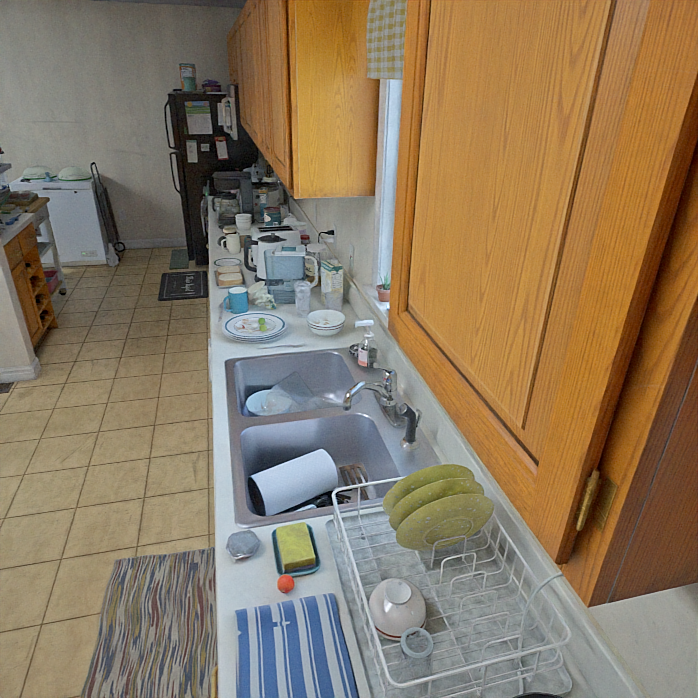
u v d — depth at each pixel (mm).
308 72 1670
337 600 1046
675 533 412
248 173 3576
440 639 973
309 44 1635
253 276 2708
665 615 750
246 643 955
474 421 558
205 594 2071
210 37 5363
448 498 983
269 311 2313
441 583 1081
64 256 5433
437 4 554
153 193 5904
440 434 1470
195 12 5238
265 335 2012
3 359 3393
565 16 362
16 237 3483
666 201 300
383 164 1784
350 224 2337
